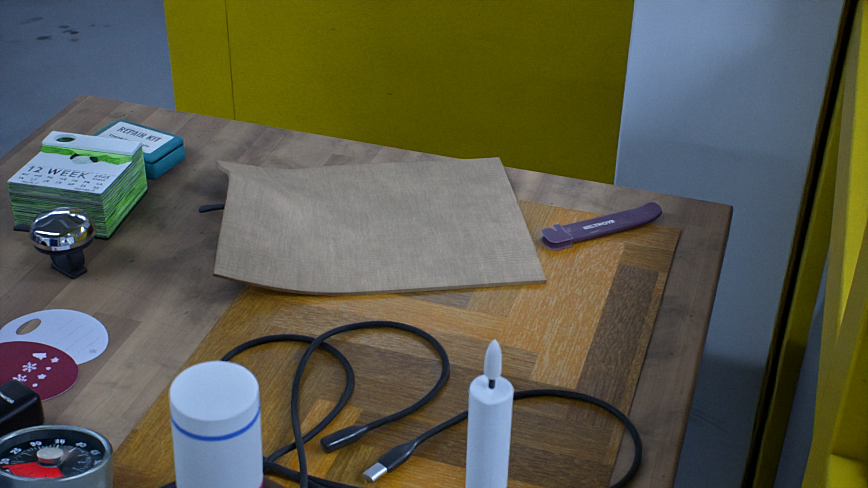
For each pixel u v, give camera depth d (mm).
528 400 922
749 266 1497
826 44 1326
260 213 1062
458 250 1083
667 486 851
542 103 1840
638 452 871
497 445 630
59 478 758
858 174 935
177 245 1091
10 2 3589
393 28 1824
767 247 1476
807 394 1277
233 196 1059
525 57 1806
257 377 939
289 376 940
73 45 3350
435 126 1898
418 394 925
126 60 3277
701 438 1657
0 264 1061
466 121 1882
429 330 992
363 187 1171
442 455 870
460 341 980
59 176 1093
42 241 1012
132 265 1063
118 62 3266
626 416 909
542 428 896
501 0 1766
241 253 1030
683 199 1172
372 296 1029
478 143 1899
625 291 1042
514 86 1834
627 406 918
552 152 1881
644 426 902
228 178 1190
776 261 1482
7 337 975
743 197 1451
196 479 568
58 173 1098
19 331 983
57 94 3102
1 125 2960
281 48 1879
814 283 1414
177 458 570
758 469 1581
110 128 1219
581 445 882
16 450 802
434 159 1229
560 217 1139
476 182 1184
